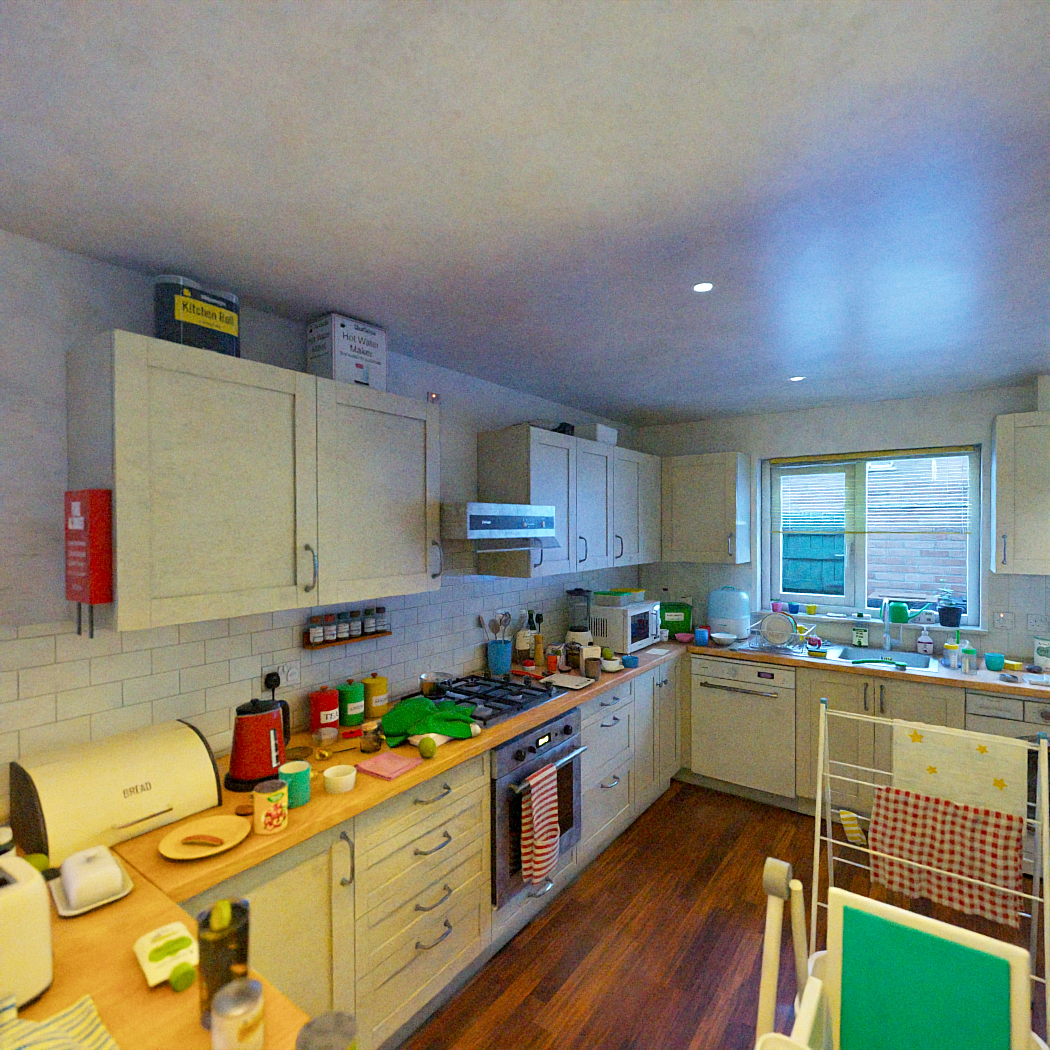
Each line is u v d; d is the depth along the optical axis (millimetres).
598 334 2251
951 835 1828
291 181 1245
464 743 1989
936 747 1912
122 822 1371
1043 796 1709
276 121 1060
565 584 3587
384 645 2430
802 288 1818
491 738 2042
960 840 1815
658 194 1298
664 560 3967
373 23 854
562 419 3561
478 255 1589
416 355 2521
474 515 2186
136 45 891
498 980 2093
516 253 1578
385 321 2100
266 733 1666
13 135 1095
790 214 1384
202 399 1527
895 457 3542
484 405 2958
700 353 2505
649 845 2972
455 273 1702
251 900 1385
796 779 3258
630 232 1467
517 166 1195
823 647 3505
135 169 1201
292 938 1473
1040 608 3075
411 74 951
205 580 1535
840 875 2712
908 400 3411
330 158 1167
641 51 906
